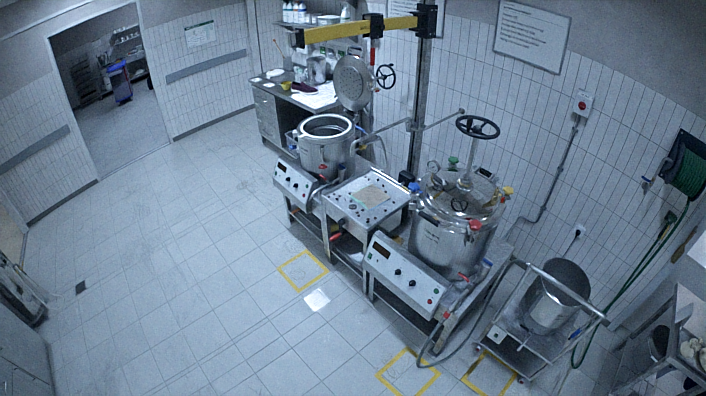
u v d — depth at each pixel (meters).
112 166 3.528
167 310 1.990
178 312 1.988
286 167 2.246
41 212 2.674
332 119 2.243
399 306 1.936
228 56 3.820
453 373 1.699
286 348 1.849
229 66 3.936
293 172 2.196
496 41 1.626
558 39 1.318
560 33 1.289
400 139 2.725
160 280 2.192
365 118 2.940
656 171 1.079
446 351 1.820
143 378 1.549
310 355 1.819
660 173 1.142
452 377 1.679
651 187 1.222
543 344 1.399
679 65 0.829
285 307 2.085
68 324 1.723
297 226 2.681
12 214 2.253
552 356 1.334
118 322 1.843
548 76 1.490
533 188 1.929
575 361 1.625
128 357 1.643
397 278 1.631
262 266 2.352
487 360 1.743
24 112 2.046
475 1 1.576
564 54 1.334
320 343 1.885
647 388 1.151
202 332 1.888
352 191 1.991
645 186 1.234
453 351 1.816
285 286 2.219
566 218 1.805
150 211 2.819
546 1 1.247
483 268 1.459
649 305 1.507
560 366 1.622
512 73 1.665
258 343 1.864
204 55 3.579
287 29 3.042
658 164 1.140
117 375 1.516
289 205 2.598
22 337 1.184
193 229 2.639
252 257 2.417
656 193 1.204
